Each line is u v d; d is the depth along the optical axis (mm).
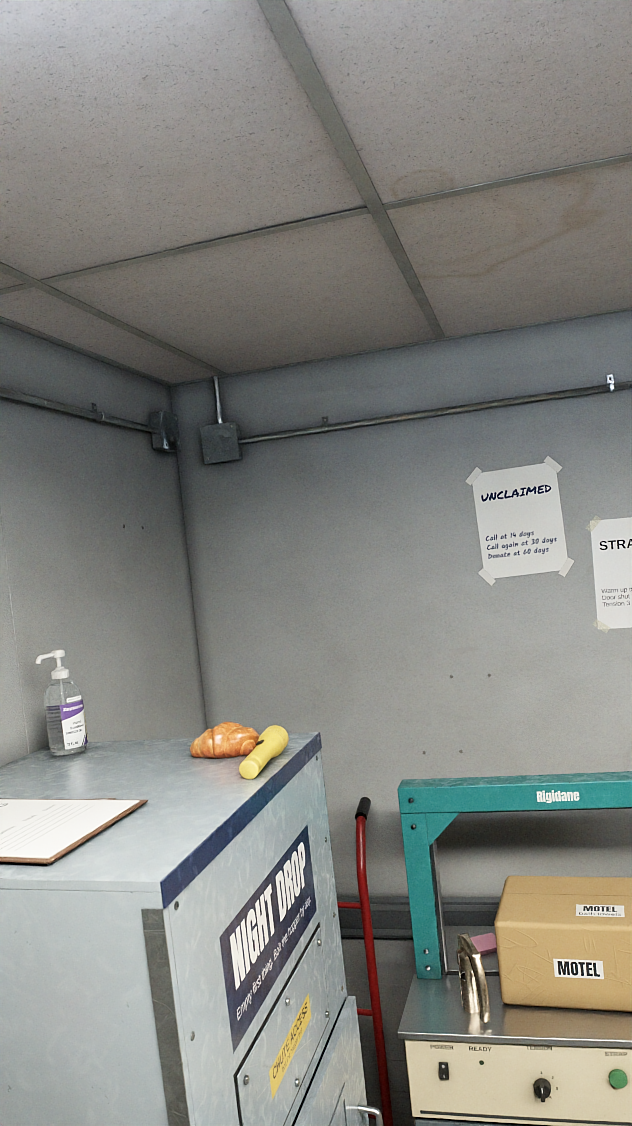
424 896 1890
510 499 2129
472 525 2160
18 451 1627
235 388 2314
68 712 1506
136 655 2018
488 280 1678
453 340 2150
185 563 2354
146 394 2214
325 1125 1252
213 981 956
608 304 1964
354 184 1177
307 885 1337
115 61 819
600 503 2074
